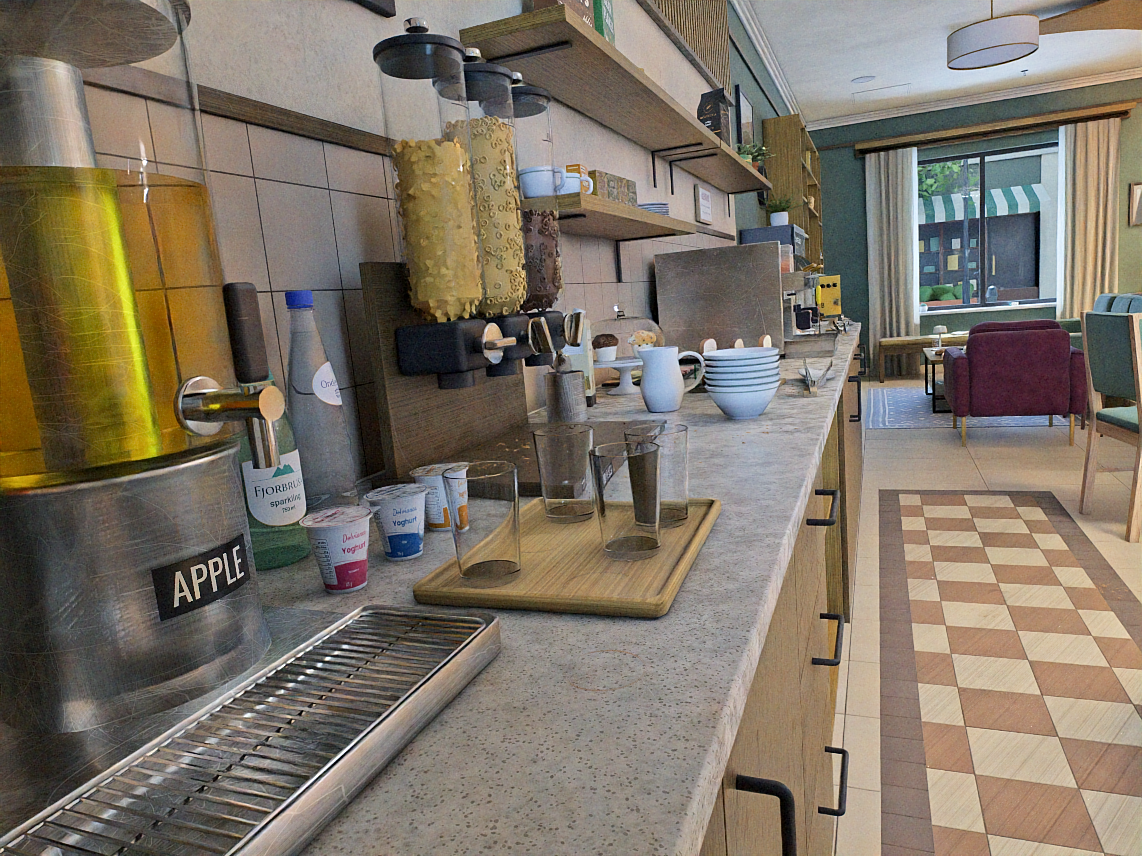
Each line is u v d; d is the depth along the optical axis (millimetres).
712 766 409
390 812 388
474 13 1600
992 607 2577
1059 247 7739
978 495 3853
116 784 403
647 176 2792
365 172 1224
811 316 3597
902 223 8227
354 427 1184
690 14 3423
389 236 1280
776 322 2508
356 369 1192
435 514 876
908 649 2343
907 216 8202
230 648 528
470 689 506
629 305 2510
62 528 458
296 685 523
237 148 979
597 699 479
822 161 8585
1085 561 2897
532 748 433
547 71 1711
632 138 2514
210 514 515
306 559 820
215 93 938
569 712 467
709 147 2793
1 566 464
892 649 2350
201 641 508
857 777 1763
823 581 1336
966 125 7994
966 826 1578
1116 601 2540
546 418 1685
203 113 930
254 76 1027
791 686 852
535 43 1522
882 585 2842
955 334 7953
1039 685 2078
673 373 1608
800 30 5392
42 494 451
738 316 2550
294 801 358
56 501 455
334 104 1178
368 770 407
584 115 2196
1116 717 1904
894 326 8419
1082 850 1487
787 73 6466
